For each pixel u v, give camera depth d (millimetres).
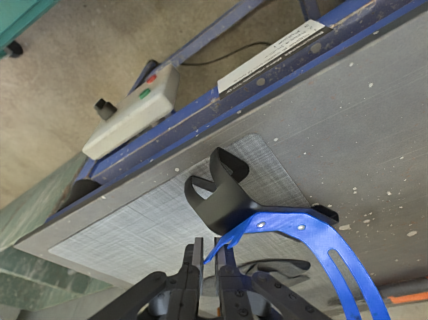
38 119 1013
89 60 842
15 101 953
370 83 143
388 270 340
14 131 1056
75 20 755
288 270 312
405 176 201
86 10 736
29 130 1052
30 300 1335
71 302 1221
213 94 282
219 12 741
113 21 757
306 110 156
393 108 155
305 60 238
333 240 221
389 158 186
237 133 168
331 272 221
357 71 138
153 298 120
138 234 263
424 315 473
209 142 174
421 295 356
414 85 144
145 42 801
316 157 185
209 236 266
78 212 235
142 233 261
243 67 280
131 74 878
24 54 826
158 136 304
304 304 105
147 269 329
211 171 165
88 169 376
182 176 197
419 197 221
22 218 908
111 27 769
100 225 249
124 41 799
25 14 570
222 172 158
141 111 328
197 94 935
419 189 213
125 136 357
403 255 306
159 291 119
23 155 1156
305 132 168
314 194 217
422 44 127
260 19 755
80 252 292
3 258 941
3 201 1412
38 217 777
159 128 319
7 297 1257
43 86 909
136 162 335
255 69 255
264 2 723
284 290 114
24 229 784
